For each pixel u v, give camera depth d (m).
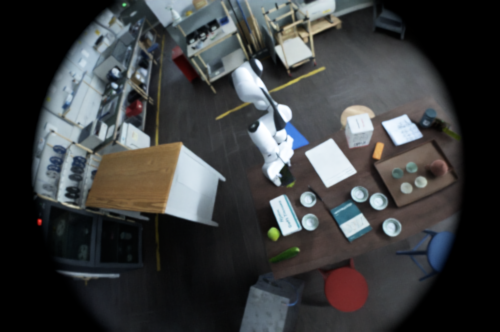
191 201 1.782
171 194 1.543
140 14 5.667
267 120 0.914
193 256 2.175
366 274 1.515
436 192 0.958
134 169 1.762
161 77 4.178
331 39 2.725
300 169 1.330
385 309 1.349
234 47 3.077
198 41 2.585
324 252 1.077
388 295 1.384
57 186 1.902
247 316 1.004
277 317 0.951
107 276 2.346
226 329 1.734
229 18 2.551
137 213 2.468
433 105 1.134
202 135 2.898
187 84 3.625
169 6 2.163
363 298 1.124
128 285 2.345
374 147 1.197
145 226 2.621
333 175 1.230
